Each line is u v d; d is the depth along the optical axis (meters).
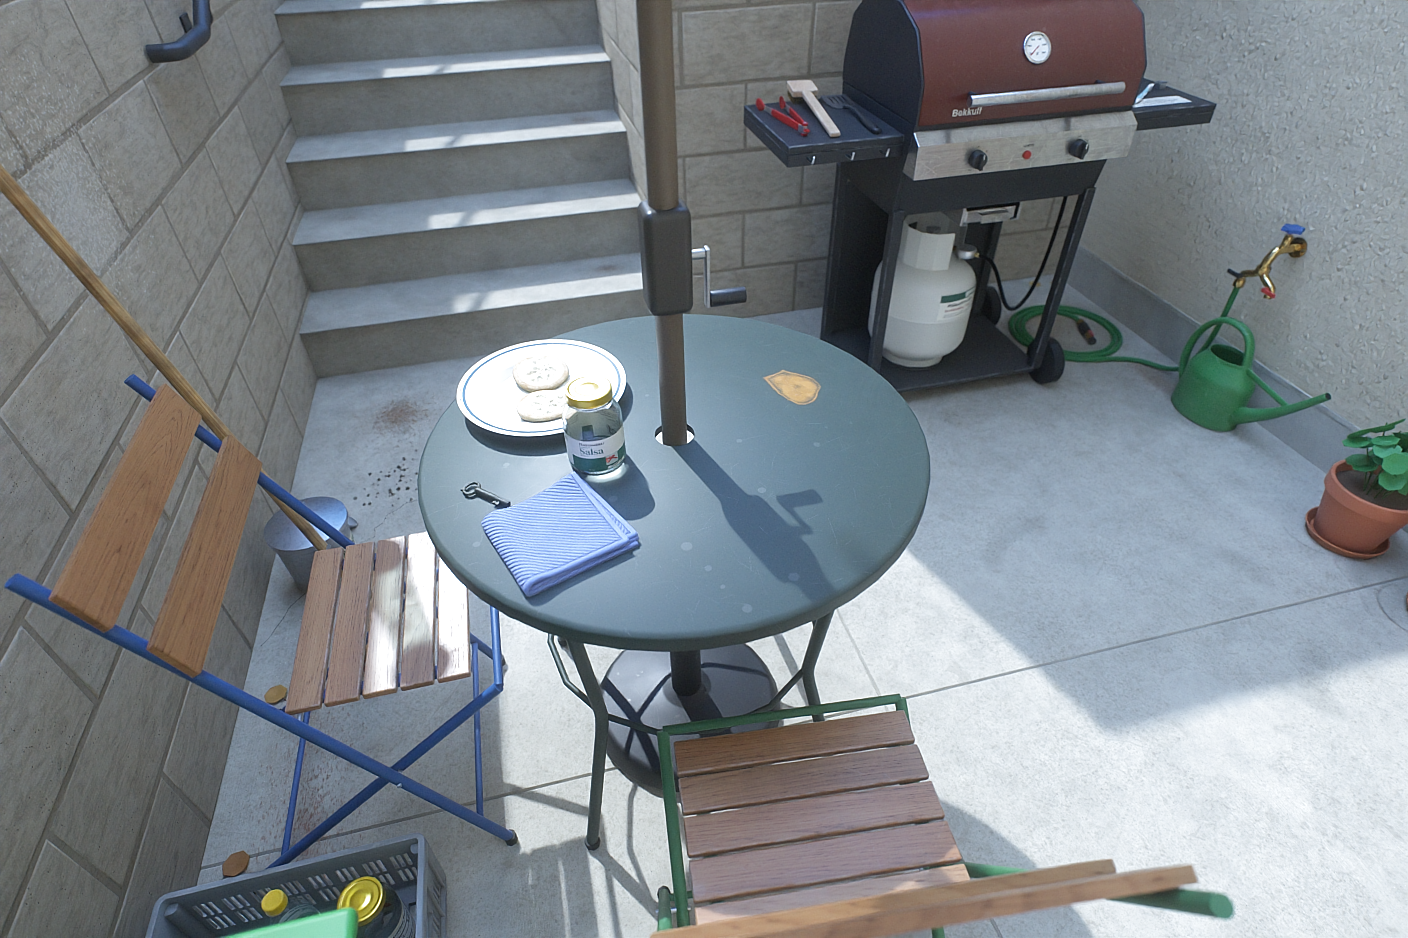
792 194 2.613
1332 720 1.562
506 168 2.865
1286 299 2.170
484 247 2.748
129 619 1.289
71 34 1.428
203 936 1.245
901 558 1.924
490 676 1.676
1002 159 1.895
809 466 1.086
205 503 1.086
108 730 1.186
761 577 0.928
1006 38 1.789
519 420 1.171
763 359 1.305
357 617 1.223
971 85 1.790
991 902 0.573
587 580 0.929
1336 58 1.934
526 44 3.119
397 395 2.517
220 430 1.365
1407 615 1.763
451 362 2.667
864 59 2.009
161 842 1.271
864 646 1.721
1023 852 1.373
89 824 1.107
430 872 1.269
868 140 1.858
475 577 0.937
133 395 1.424
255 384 2.031
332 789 1.484
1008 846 1.381
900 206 1.995
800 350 1.325
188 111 1.906
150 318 1.537
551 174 2.919
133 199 1.553
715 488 1.053
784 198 2.615
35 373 1.160
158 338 1.556
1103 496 2.088
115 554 0.915
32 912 0.974
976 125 1.863
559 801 1.459
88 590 0.859
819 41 2.326
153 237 1.610
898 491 1.043
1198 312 2.464
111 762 1.180
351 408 2.464
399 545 1.344
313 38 2.932
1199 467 2.174
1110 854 1.368
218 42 2.208
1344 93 1.930
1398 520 1.782
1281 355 2.213
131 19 1.685
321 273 2.664
